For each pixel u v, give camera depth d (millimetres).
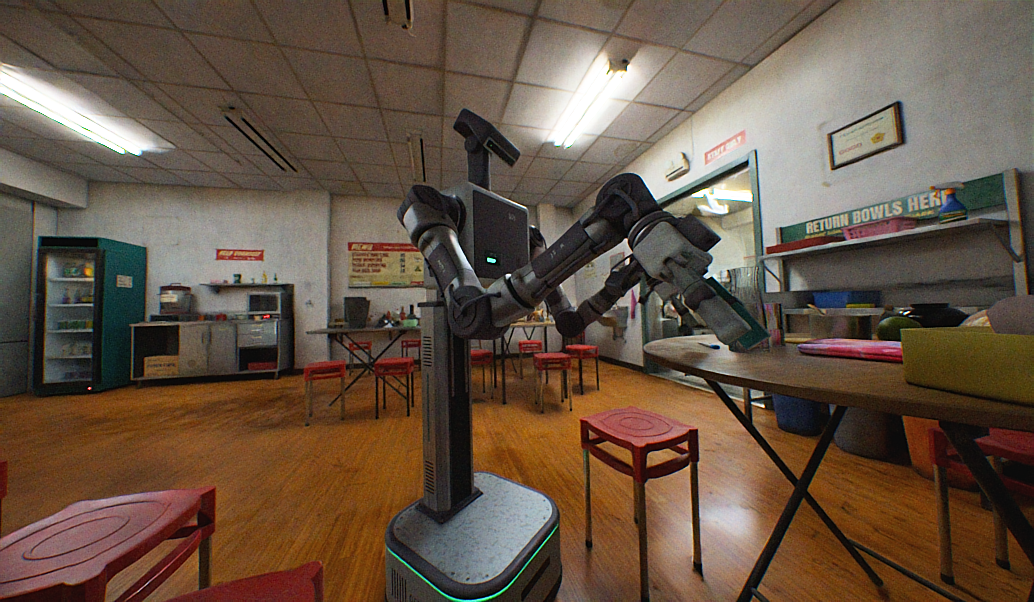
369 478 1606
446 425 919
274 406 2944
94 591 474
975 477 411
